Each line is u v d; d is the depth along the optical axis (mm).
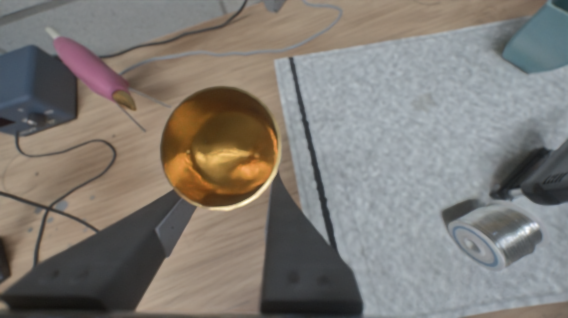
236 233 278
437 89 318
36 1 307
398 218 263
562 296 224
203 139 147
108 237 89
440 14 372
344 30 379
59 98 339
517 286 230
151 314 69
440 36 351
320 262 78
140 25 386
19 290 67
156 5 366
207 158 150
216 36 401
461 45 341
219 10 412
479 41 341
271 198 119
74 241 293
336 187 283
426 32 361
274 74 359
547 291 226
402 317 68
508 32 342
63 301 68
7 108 297
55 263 77
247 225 280
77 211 308
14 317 58
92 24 358
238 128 157
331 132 310
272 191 126
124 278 77
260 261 264
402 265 246
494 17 360
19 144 337
